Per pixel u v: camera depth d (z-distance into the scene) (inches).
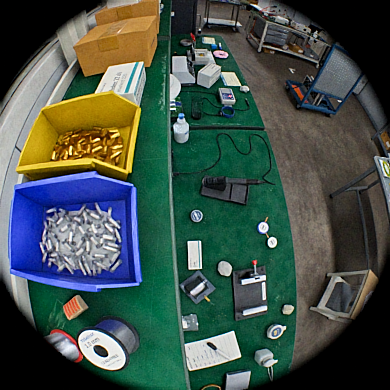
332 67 47.54
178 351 6.60
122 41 10.54
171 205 9.38
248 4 156.83
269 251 25.95
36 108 11.69
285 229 27.20
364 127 82.79
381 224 57.87
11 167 9.28
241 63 90.63
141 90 11.74
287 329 20.97
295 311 22.16
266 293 23.30
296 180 63.94
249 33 100.71
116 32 9.90
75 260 7.77
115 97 8.49
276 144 69.26
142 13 13.33
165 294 7.75
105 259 7.98
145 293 7.71
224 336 21.03
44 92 12.35
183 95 36.46
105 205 8.99
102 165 7.18
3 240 7.67
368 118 88.73
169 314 7.38
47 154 9.39
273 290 23.72
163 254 8.44
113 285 5.61
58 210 8.73
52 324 6.30
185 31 51.23
